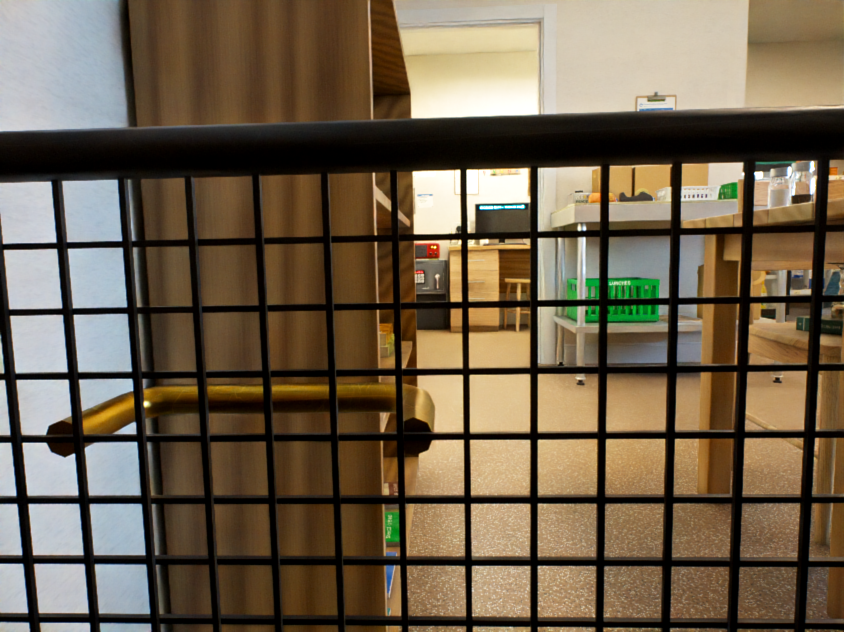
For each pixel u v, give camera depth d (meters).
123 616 0.140
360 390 0.170
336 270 0.650
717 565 0.131
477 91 4.983
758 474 1.598
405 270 1.528
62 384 0.528
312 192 0.642
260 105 0.634
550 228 3.180
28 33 0.492
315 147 0.119
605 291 0.125
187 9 0.627
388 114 1.487
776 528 1.286
